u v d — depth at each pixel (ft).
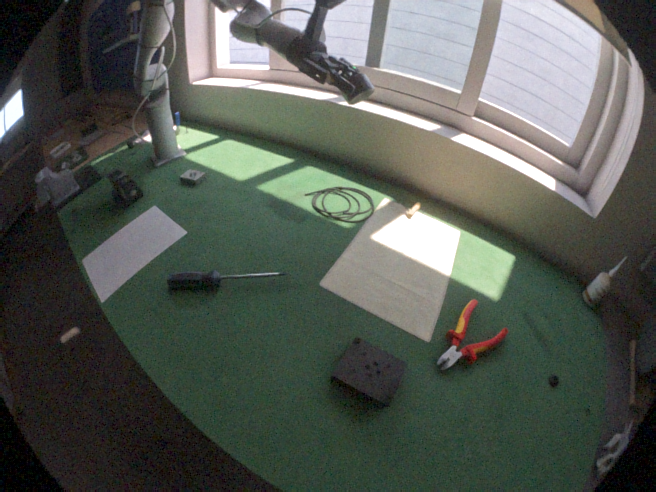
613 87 0.850
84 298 3.843
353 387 1.028
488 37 1.419
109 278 1.350
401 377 1.065
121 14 2.390
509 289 1.605
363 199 2.173
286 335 1.279
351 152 2.487
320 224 1.899
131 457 2.148
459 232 1.994
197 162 2.443
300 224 1.880
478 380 1.140
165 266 1.490
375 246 1.784
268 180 2.260
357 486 0.778
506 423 0.945
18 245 4.247
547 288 1.633
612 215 1.262
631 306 1.364
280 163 2.497
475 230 2.044
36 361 2.426
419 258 1.740
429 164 2.130
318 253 1.698
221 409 0.968
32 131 4.483
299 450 0.885
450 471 0.803
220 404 0.984
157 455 2.336
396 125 2.065
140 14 2.152
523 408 0.991
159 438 2.541
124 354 3.324
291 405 1.030
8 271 3.455
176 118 2.781
